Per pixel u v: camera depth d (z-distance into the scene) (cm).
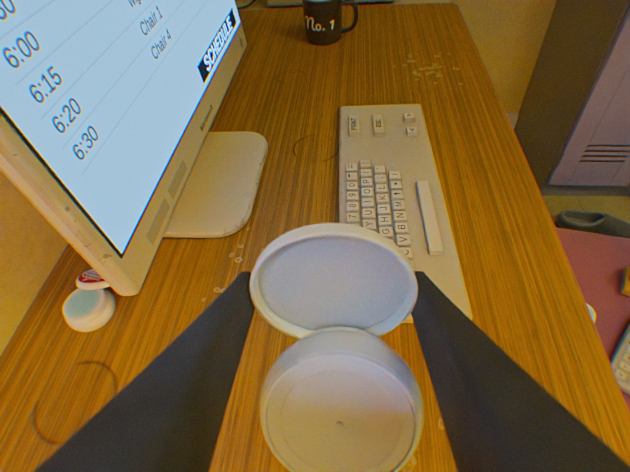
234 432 34.5
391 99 68.4
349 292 12.8
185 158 42.8
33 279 45.5
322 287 12.7
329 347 11.6
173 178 40.2
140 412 7.0
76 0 27.3
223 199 52.2
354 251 11.6
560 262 44.0
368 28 88.7
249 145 59.7
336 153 59.2
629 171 138.0
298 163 58.4
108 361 39.6
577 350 37.3
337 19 80.7
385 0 104.5
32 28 23.6
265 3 112.0
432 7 94.9
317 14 78.8
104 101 30.0
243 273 12.9
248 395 36.6
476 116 63.6
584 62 120.5
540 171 151.0
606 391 34.6
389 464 12.0
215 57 51.5
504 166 55.2
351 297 12.9
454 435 8.4
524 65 156.6
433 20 89.7
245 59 82.2
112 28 31.2
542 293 41.6
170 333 41.3
